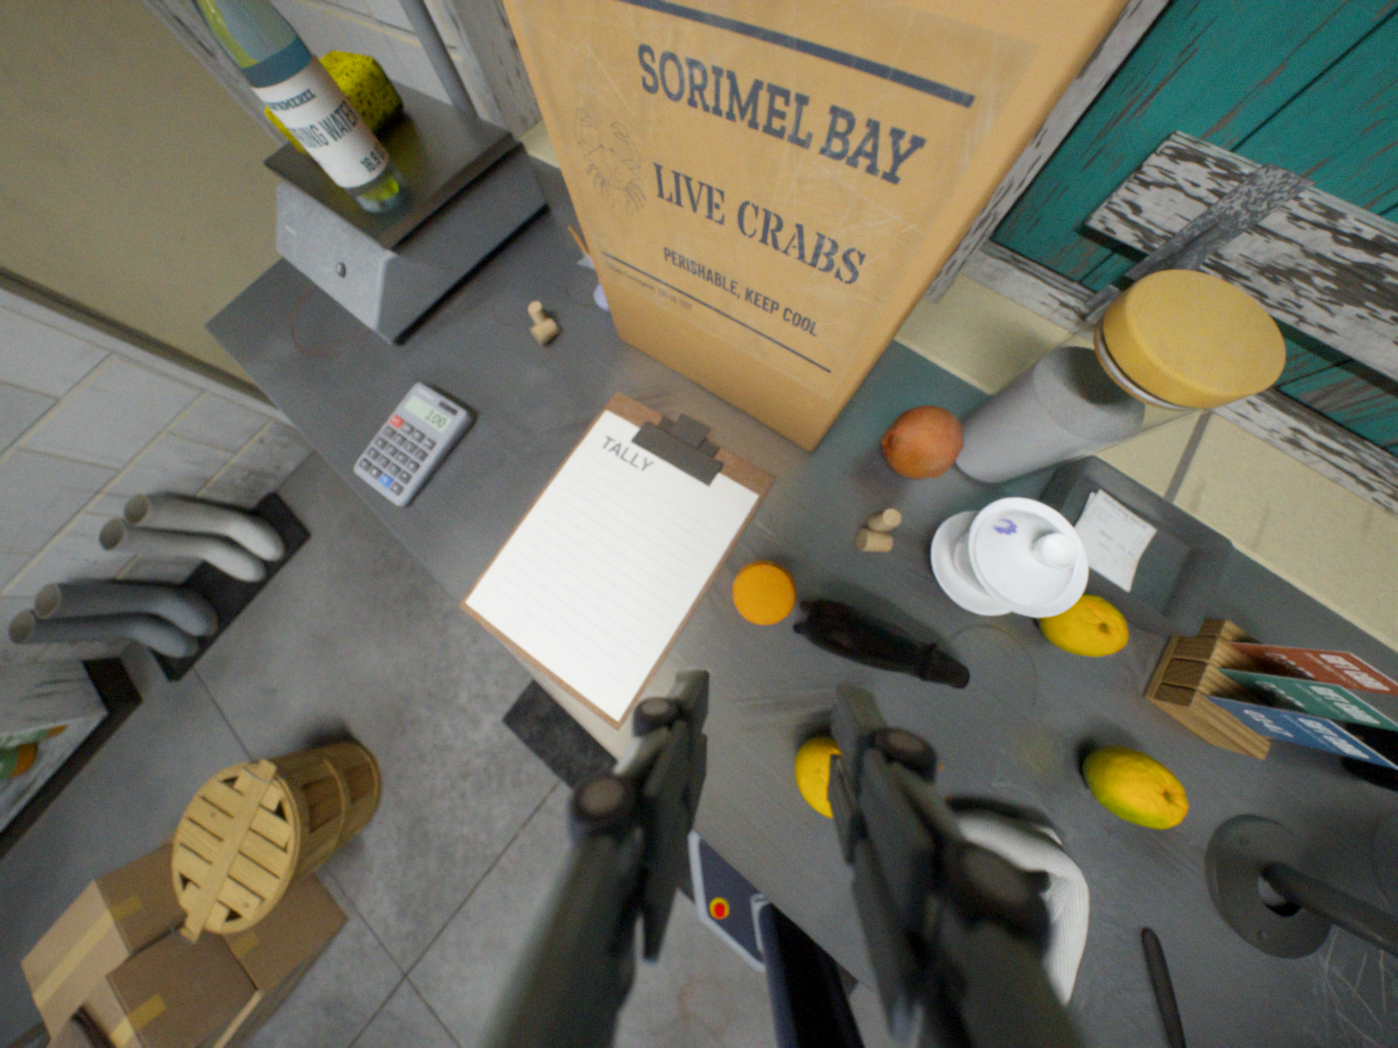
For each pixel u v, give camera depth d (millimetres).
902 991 58
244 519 1320
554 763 1132
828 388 265
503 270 458
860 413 373
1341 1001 229
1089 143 276
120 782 1204
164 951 780
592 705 316
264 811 871
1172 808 228
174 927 849
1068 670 299
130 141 803
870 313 191
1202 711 255
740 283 231
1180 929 248
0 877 1146
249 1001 821
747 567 294
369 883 1078
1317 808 259
